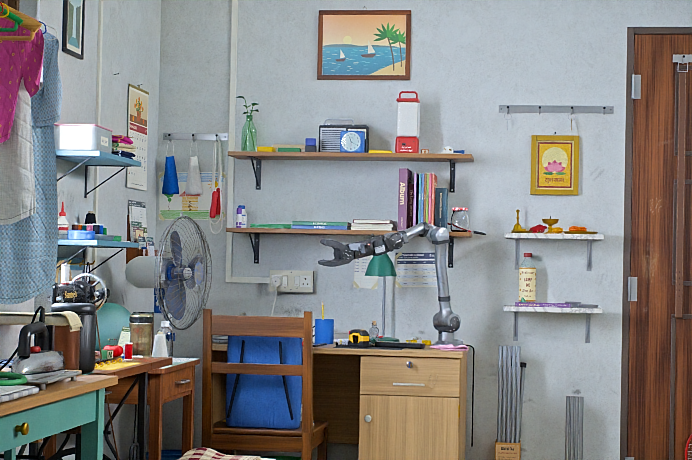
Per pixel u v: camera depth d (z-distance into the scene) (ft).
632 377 19.182
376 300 19.672
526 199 19.430
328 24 19.825
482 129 19.535
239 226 19.357
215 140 19.905
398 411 17.769
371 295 19.683
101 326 16.168
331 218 19.786
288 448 17.101
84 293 14.091
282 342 17.378
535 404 19.344
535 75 19.456
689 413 19.069
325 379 19.458
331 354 19.456
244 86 20.000
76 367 12.256
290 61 19.920
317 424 17.946
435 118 19.626
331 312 19.752
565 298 19.326
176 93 20.129
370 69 19.732
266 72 19.962
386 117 19.718
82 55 16.622
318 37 19.820
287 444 17.104
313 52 19.879
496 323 19.442
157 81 20.079
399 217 18.956
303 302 19.809
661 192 19.192
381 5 19.767
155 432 15.279
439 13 19.655
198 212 20.039
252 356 17.418
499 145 19.498
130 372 13.506
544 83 19.437
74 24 16.372
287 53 19.929
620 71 19.303
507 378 19.020
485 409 19.433
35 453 14.662
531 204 19.419
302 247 19.830
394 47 19.693
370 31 19.743
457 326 18.531
